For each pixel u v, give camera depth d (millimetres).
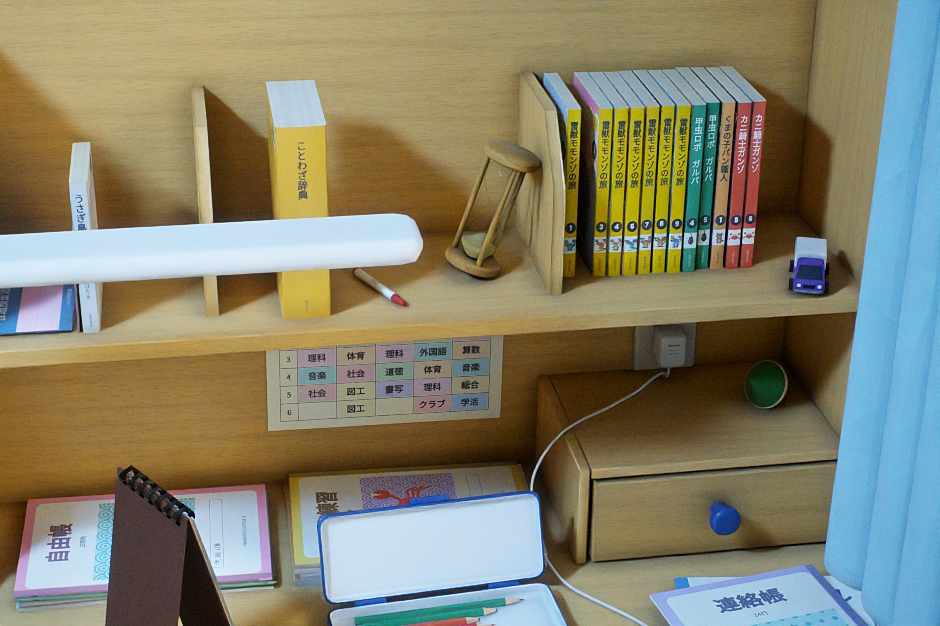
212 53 1700
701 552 1804
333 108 1745
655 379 1910
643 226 1709
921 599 1358
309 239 1414
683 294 1689
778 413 1843
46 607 1701
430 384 1899
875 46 1640
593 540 1769
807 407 1856
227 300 1665
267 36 1702
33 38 1664
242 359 1848
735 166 1697
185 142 1734
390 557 1698
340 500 1848
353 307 1654
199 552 1467
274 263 1401
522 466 1957
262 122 1739
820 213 1813
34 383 1820
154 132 1724
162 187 1751
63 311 1629
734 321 1930
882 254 1363
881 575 1426
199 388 1855
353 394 1888
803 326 1885
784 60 1805
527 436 1949
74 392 1832
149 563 1496
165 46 1689
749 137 1691
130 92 1703
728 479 1763
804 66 1812
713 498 1770
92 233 1421
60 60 1677
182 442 1879
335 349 1861
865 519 1456
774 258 1769
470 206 1707
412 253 1422
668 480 1751
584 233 1747
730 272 1737
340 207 1792
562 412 1840
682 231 1725
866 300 1393
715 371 1928
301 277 1613
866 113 1673
